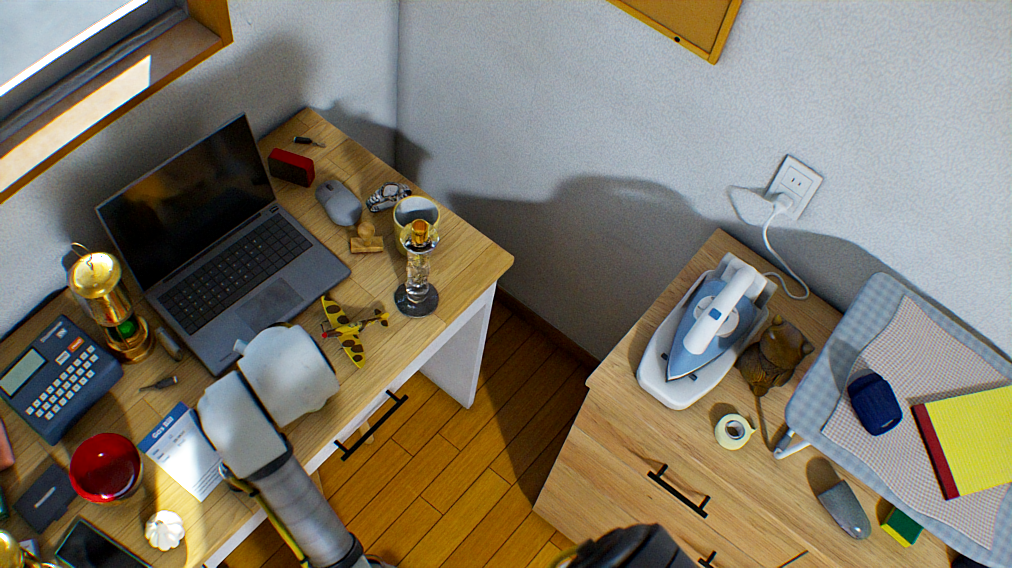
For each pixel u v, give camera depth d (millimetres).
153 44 1358
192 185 1391
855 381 1138
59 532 1195
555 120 1691
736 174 1467
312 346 781
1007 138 1068
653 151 1567
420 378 2183
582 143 1684
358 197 1603
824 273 1479
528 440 2126
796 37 1202
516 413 2162
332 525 830
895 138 1199
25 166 1194
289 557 1895
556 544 1990
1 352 1340
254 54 1491
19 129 1231
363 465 2039
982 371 1215
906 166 1218
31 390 1256
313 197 1591
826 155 1309
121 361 1358
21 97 1237
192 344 1384
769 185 1432
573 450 1593
